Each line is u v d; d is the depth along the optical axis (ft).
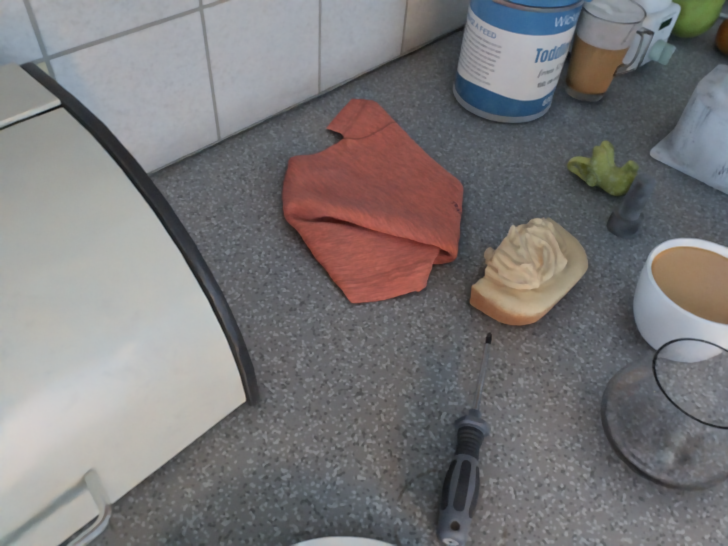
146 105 1.969
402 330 1.762
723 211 2.204
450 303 1.840
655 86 2.751
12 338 1.138
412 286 1.839
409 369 1.675
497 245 2.017
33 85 1.398
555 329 1.799
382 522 1.398
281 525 1.379
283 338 1.717
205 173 2.165
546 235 1.833
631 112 2.598
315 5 2.243
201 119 2.161
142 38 1.830
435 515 1.416
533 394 1.647
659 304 1.608
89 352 1.212
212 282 1.347
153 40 1.860
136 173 1.304
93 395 1.224
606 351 1.758
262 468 1.464
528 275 1.714
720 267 1.701
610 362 1.733
